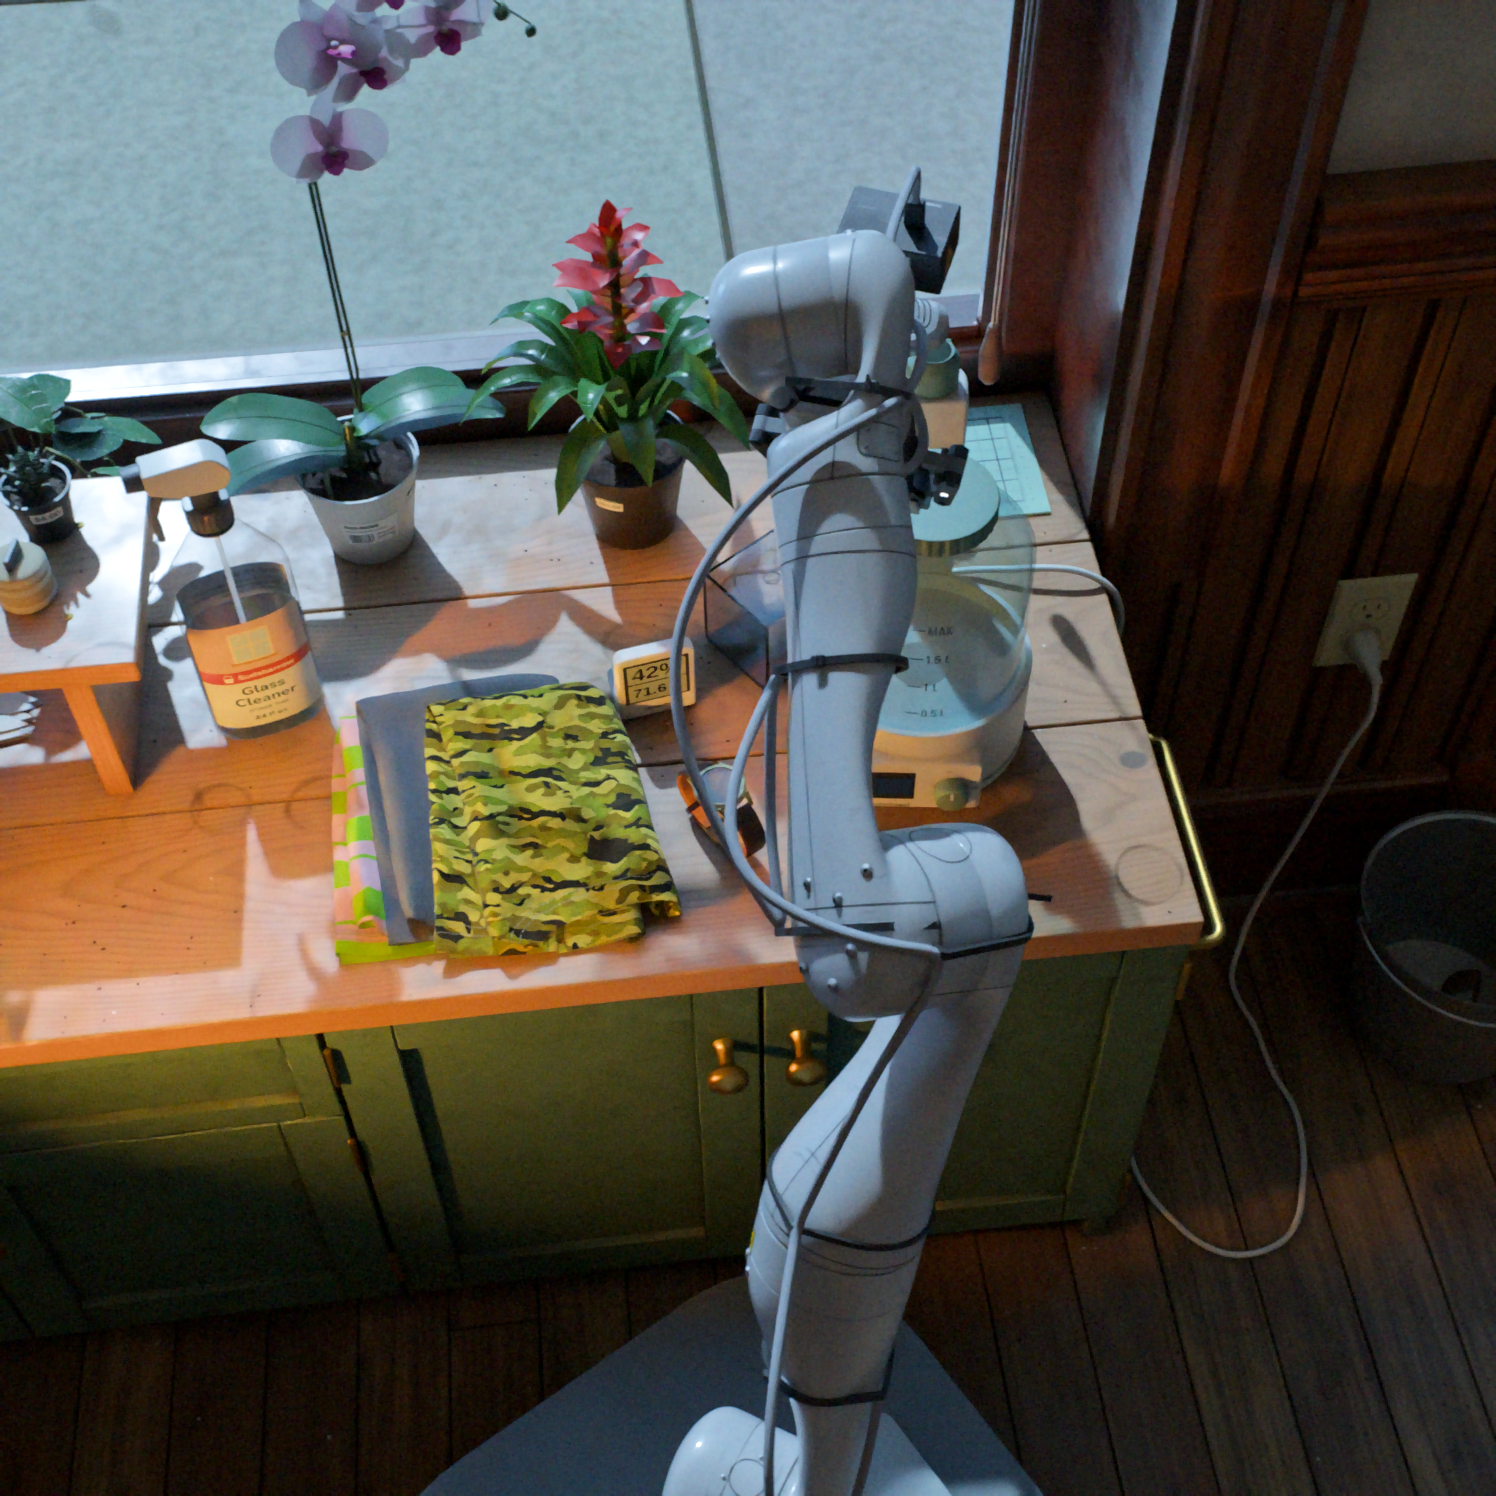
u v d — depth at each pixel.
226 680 1.566
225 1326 1.947
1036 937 1.504
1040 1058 1.681
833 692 1.026
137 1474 1.866
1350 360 1.628
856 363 1.050
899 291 1.041
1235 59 1.396
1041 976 1.566
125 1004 1.483
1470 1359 1.910
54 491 1.523
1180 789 1.713
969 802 1.549
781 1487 1.214
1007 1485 1.549
